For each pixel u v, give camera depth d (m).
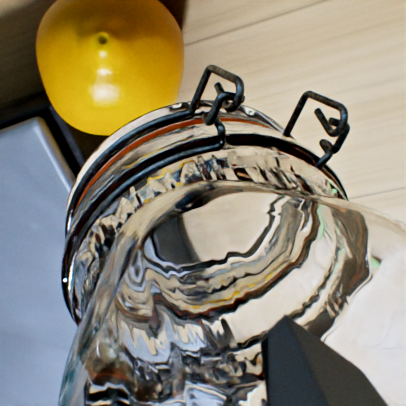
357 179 0.340
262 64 0.328
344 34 0.311
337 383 0.074
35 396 0.402
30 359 0.389
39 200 0.337
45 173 0.329
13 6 0.352
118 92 0.281
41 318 0.373
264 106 0.337
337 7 0.307
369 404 0.076
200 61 0.336
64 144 0.332
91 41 0.268
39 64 0.297
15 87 0.374
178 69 0.299
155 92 0.289
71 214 0.160
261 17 0.318
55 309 0.367
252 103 0.338
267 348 0.085
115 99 0.283
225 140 0.139
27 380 0.398
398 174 0.333
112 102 0.284
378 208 0.344
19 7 0.352
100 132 0.306
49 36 0.282
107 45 0.268
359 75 0.317
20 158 0.329
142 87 0.284
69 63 0.277
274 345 0.082
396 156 0.329
